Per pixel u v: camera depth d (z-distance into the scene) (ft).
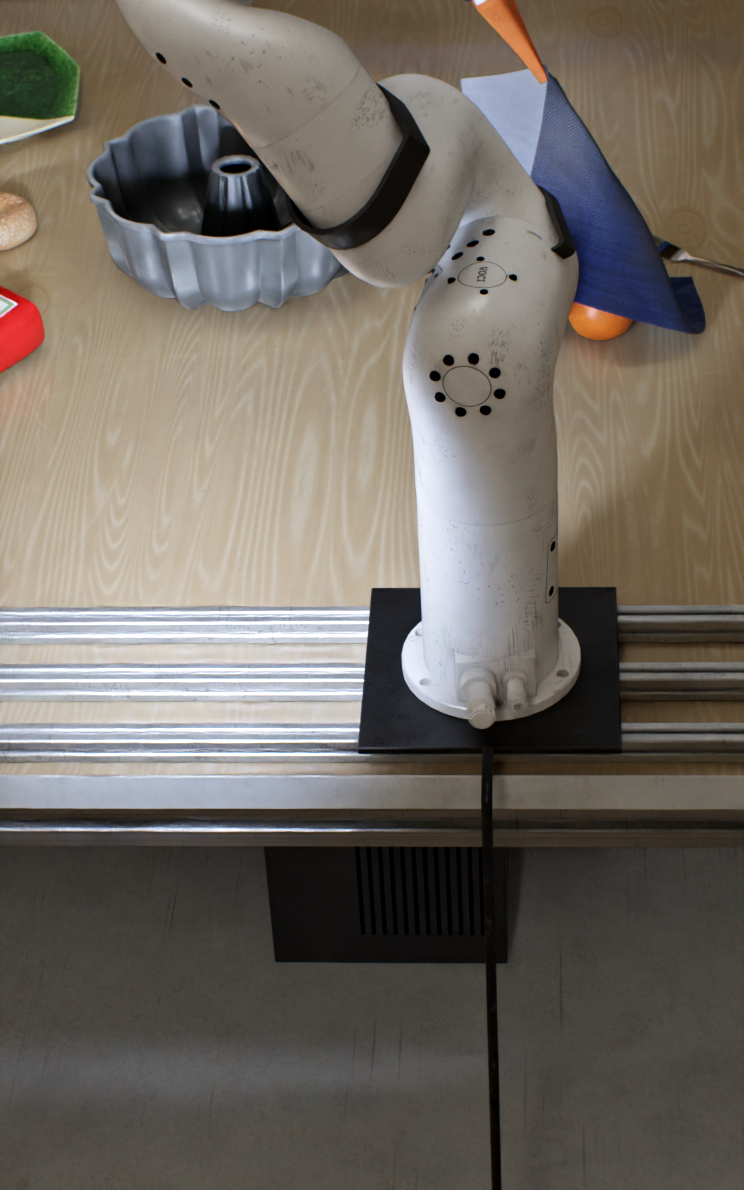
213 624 6.171
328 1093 7.446
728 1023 7.591
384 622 6.108
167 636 6.202
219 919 8.025
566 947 7.864
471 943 7.771
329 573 6.413
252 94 5.043
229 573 6.431
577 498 6.618
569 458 6.761
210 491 6.714
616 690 5.874
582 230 6.914
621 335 7.224
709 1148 7.225
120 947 7.947
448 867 7.581
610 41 8.683
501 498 5.494
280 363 7.187
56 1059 7.595
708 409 6.914
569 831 5.933
